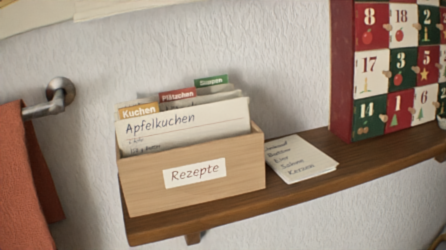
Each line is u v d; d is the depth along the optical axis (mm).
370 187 696
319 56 547
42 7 391
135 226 404
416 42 495
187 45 481
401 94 523
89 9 395
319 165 476
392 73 502
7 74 418
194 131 425
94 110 477
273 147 531
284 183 459
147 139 413
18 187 399
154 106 407
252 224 636
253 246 659
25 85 433
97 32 438
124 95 482
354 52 474
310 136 566
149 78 483
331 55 525
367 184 690
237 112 432
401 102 530
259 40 508
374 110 517
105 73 462
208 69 503
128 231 397
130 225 407
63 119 468
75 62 444
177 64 488
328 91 576
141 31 456
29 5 384
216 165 421
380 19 460
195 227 413
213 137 432
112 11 378
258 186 450
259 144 426
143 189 409
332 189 455
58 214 486
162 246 598
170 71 488
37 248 438
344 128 534
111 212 544
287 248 689
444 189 806
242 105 432
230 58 506
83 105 469
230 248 644
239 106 431
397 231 796
